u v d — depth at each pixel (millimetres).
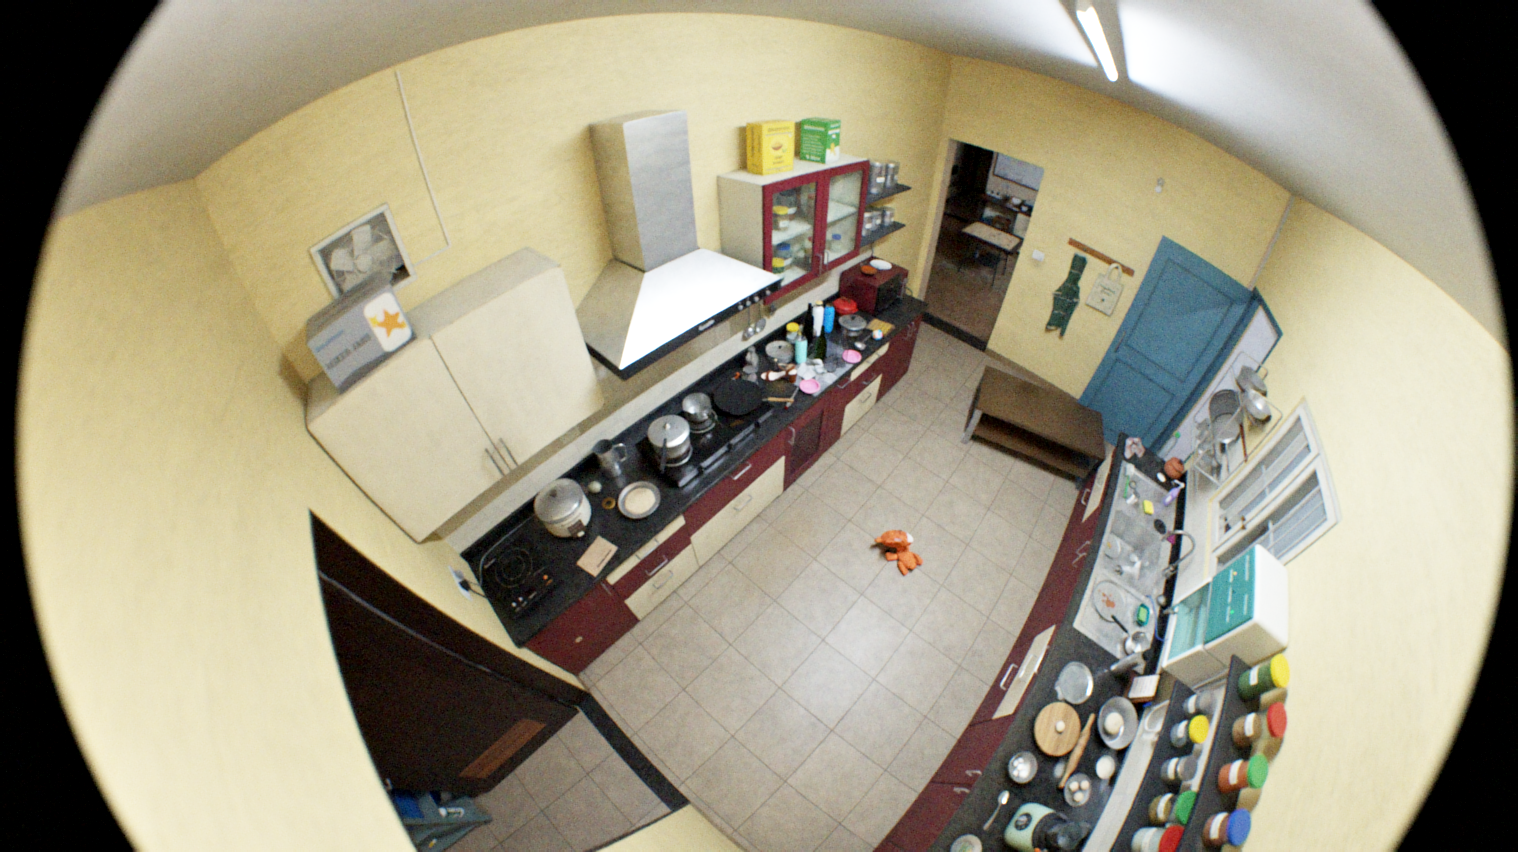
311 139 584
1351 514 545
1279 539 969
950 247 6220
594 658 2291
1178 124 1557
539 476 2048
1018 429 3400
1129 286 2791
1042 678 1496
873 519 3052
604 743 2039
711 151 1763
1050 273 3306
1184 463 2248
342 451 925
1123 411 3216
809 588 2720
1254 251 1733
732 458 2325
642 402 2377
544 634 1800
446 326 1057
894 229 2972
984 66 2491
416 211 997
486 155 1073
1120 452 2324
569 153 1299
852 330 2966
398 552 1068
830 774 1953
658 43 1228
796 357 2812
